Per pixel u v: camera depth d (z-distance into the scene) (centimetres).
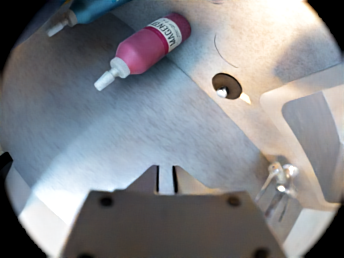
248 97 27.6
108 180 26.2
